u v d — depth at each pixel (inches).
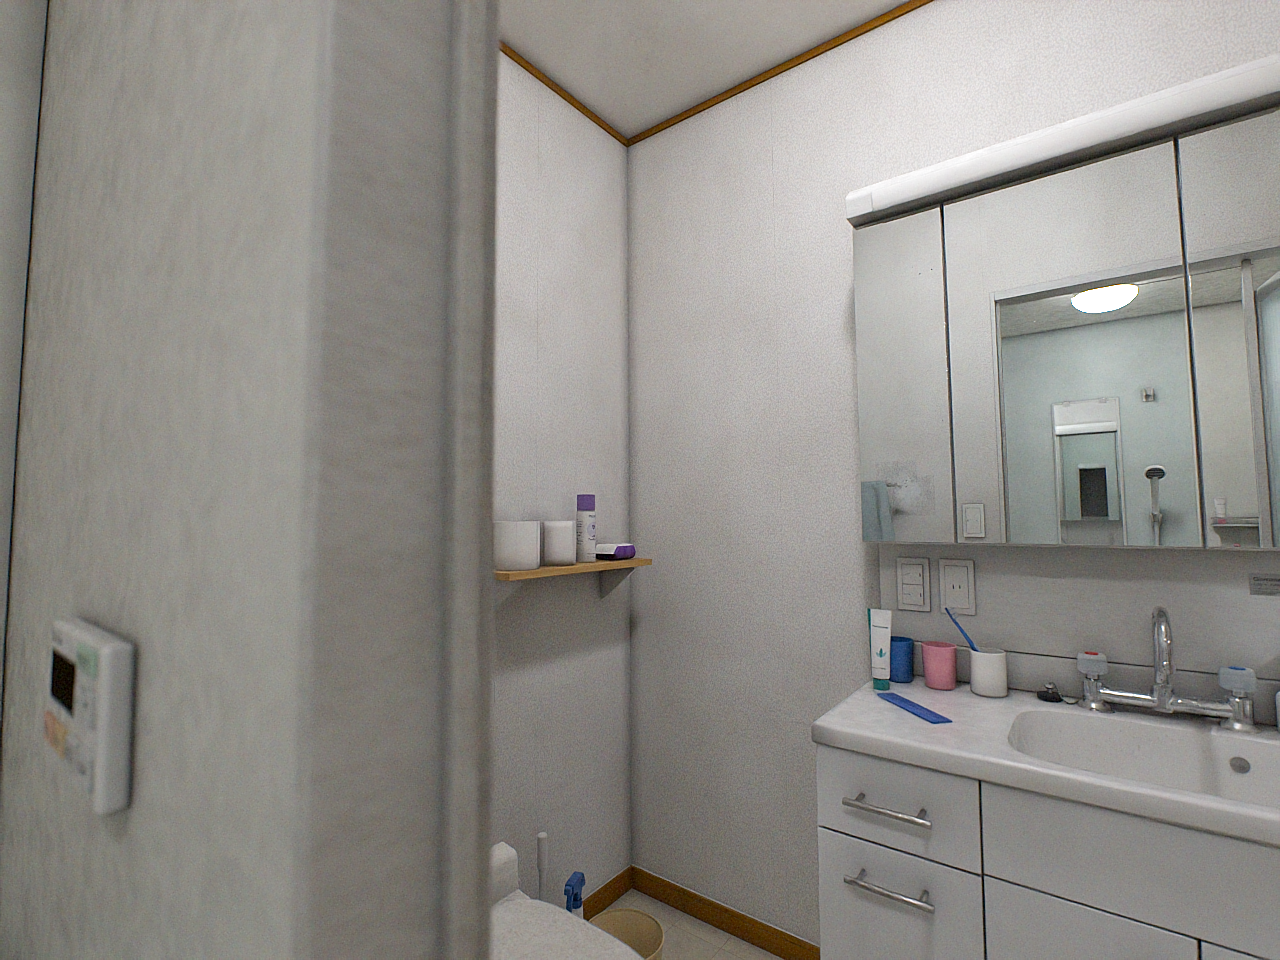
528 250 64.22
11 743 29.37
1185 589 42.91
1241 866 28.70
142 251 18.34
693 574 69.67
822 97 62.73
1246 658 40.80
